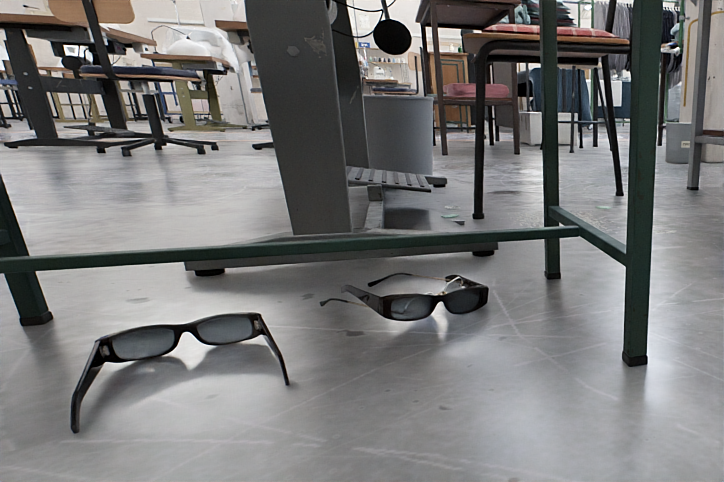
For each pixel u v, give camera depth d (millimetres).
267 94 813
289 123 834
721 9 2701
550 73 769
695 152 1859
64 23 2998
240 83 7437
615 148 1690
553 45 758
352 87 1691
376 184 1248
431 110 2042
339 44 1643
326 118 849
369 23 11089
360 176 1292
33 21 2954
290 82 818
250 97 7619
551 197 827
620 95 9168
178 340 587
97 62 3902
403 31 1356
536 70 6405
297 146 848
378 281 818
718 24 2721
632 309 555
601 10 7099
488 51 1224
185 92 5369
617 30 7182
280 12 787
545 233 673
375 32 1340
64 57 3580
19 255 634
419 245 626
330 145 863
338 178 882
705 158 2946
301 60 814
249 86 7632
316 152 859
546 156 805
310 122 843
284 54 804
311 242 588
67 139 3228
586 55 1554
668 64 7656
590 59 1612
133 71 2745
